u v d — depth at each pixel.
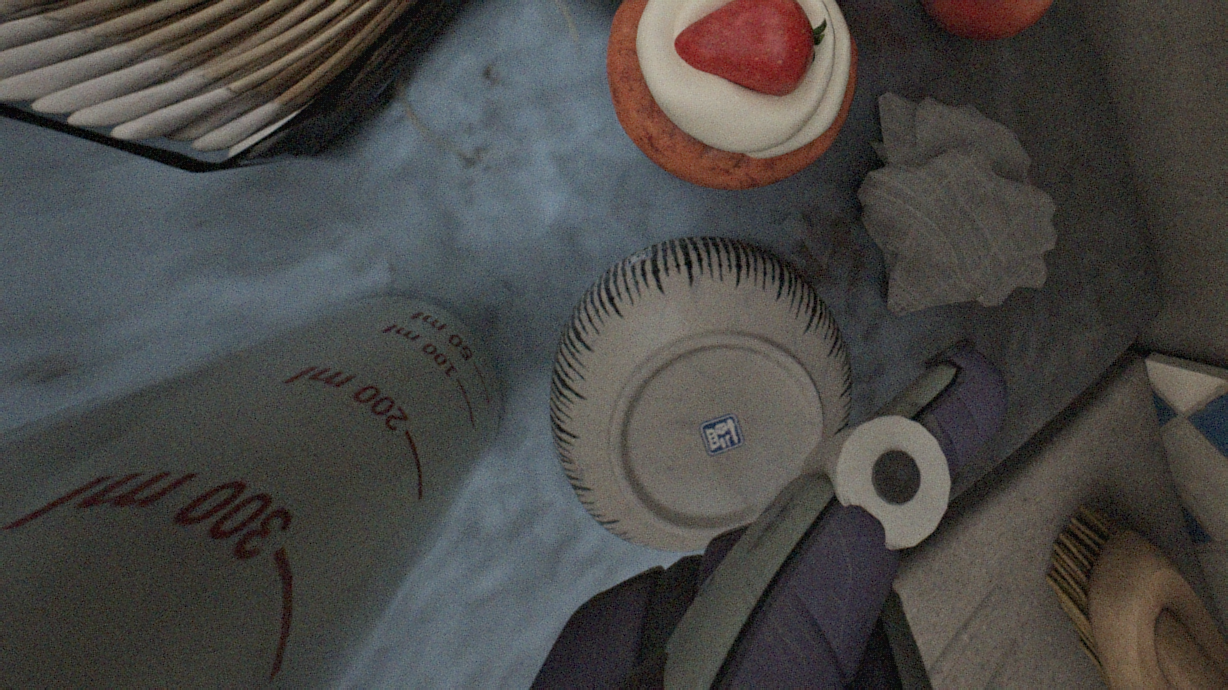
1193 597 0.187
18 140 0.096
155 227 0.098
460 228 0.125
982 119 0.195
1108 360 0.230
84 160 0.098
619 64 0.117
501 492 0.112
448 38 0.135
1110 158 0.262
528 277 0.131
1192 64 0.228
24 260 0.093
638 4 0.119
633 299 0.121
